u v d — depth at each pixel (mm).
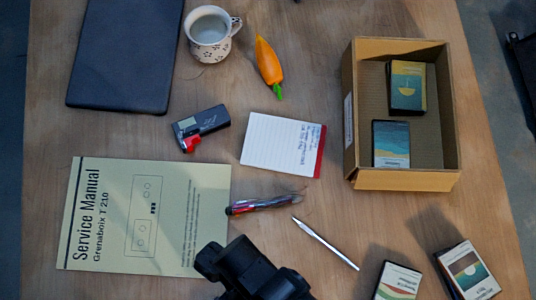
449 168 1122
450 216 1124
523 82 2133
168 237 1096
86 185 1129
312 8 1288
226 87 1216
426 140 1177
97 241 1090
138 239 1093
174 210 1114
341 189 1141
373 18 1282
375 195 1138
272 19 1276
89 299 1058
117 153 1160
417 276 1067
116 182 1132
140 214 1110
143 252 1085
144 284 1070
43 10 1278
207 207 1118
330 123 1190
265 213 1122
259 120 1181
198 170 1144
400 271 1070
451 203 1134
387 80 1224
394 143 1157
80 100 1178
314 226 1114
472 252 1067
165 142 1170
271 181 1145
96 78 1197
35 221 1108
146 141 1170
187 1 1290
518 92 2118
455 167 1087
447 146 1139
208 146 1169
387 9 1291
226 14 1177
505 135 2056
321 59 1243
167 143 1169
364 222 1118
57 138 1169
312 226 1114
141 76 1200
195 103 1202
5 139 2021
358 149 1080
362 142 1173
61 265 1073
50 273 1073
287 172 1148
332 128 1187
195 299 1062
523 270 1088
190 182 1135
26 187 1132
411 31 1272
